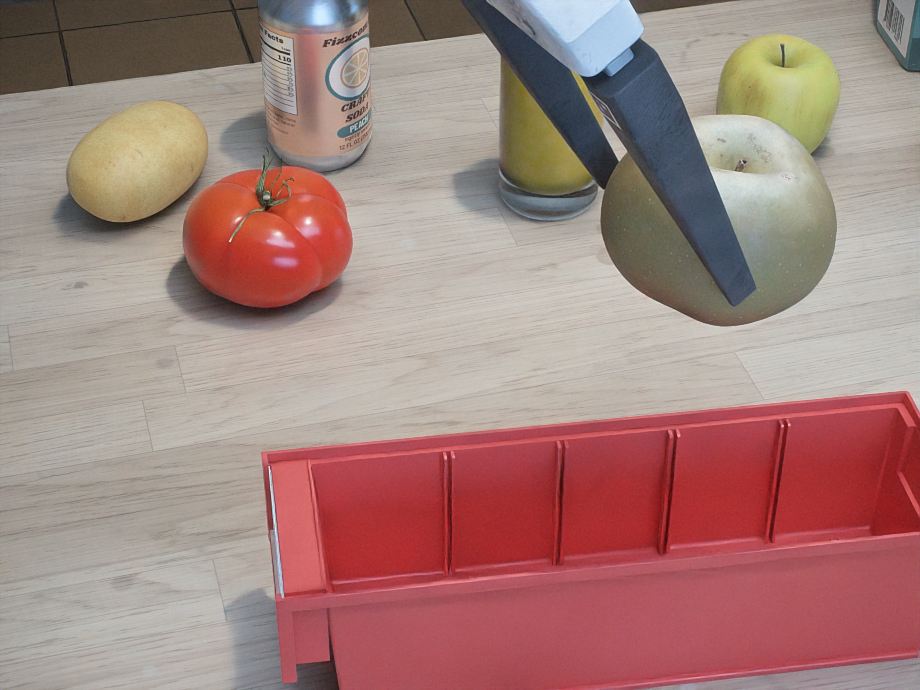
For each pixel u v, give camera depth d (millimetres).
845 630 811
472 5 637
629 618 784
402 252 1070
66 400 964
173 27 3140
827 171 1140
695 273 670
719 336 1009
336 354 995
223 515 896
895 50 1248
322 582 751
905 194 1120
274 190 1019
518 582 754
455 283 1046
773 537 878
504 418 954
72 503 903
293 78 1089
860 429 850
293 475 803
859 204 1111
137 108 1093
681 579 772
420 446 820
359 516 836
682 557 760
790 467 858
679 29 1281
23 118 1184
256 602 851
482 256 1067
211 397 966
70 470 921
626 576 766
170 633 836
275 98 1107
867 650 823
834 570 783
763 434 843
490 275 1053
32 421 950
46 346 999
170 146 1074
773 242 661
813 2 1313
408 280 1048
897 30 1241
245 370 984
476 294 1038
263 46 1095
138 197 1062
